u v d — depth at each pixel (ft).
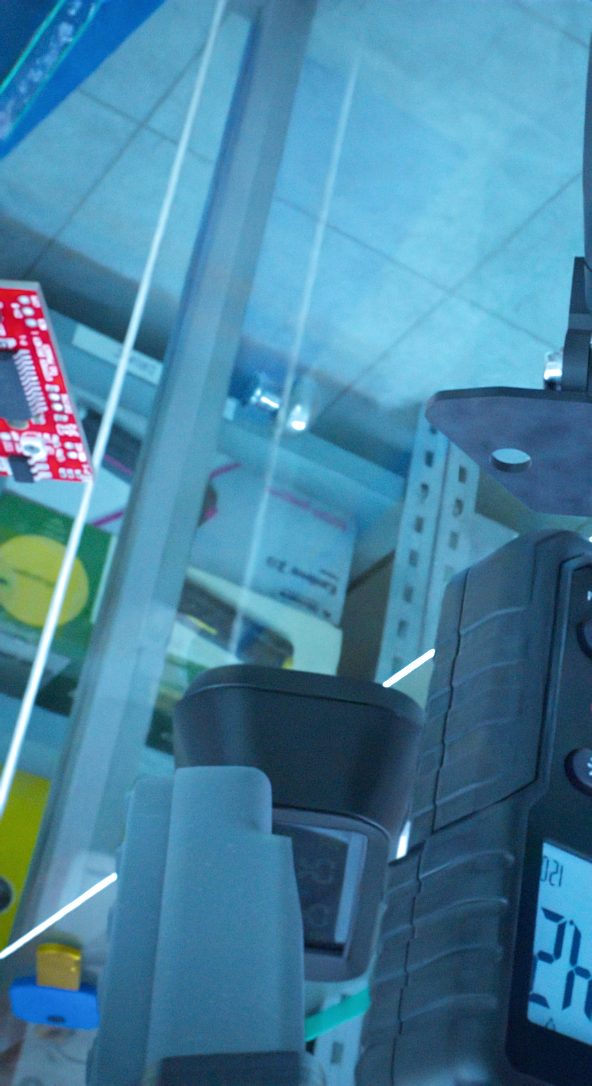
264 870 0.471
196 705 1.199
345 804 1.172
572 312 0.765
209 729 1.189
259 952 0.438
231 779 0.514
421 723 1.222
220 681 1.199
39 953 1.604
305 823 1.192
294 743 1.181
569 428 0.751
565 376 0.743
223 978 0.427
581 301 0.768
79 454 1.045
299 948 0.443
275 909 0.455
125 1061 0.404
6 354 0.972
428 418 0.752
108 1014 0.418
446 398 0.741
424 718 1.235
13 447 1.045
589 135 0.703
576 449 0.762
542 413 0.744
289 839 0.489
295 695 1.194
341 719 1.192
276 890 0.463
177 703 1.217
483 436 0.759
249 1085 0.389
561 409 0.741
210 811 0.495
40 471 1.061
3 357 0.972
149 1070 0.393
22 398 0.997
